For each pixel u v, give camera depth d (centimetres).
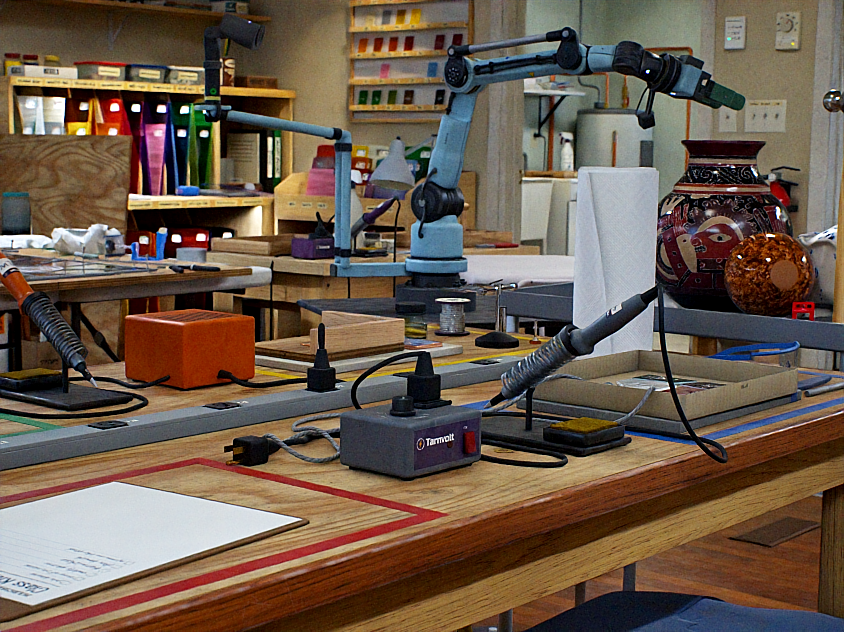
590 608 199.4
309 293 410.4
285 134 688.9
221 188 667.1
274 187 688.3
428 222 283.2
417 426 135.1
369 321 213.6
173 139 636.9
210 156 653.1
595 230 206.1
